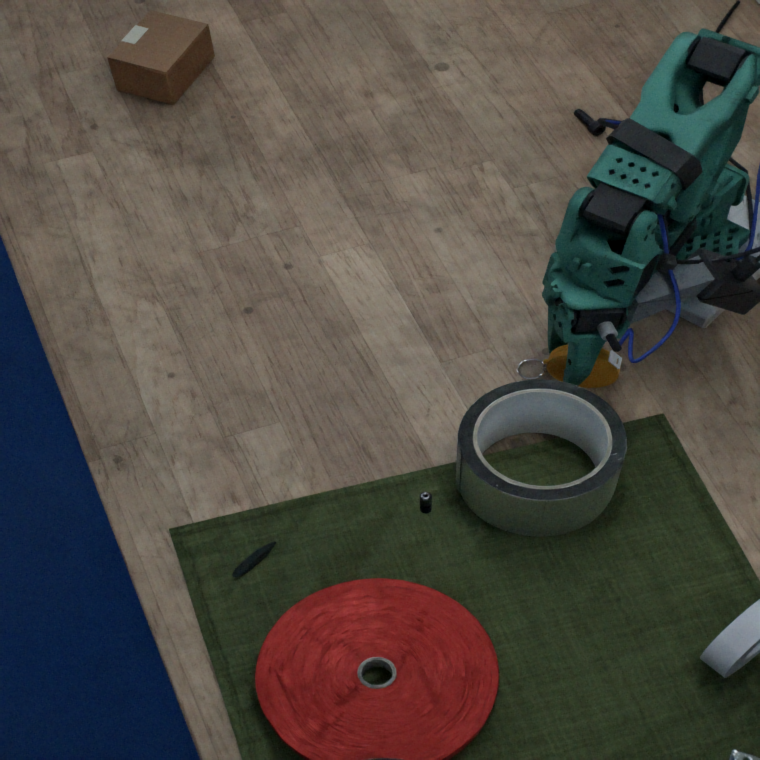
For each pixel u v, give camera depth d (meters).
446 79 1.244
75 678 1.844
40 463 2.039
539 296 1.099
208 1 1.312
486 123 1.211
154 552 0.975
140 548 0.977
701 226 1.061
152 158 1.195
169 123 1.219
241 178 1.179
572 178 1.171
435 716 0.884
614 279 0.935
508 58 1.258
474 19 1.289
